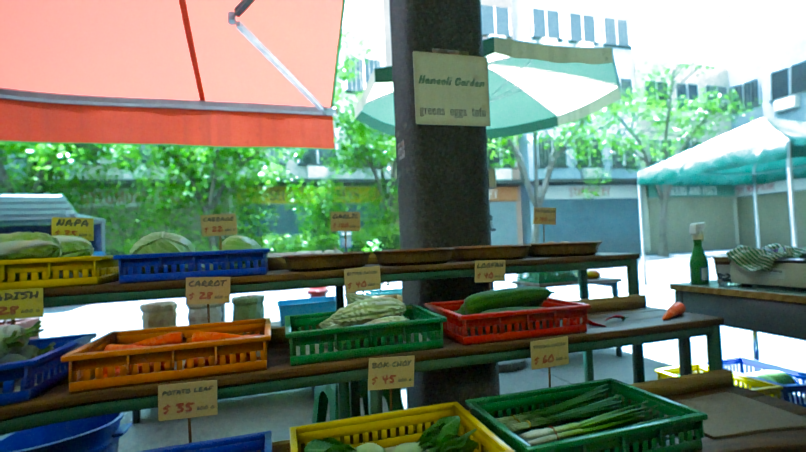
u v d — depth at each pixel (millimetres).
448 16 1919
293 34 3143
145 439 2392
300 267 1414
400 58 2007
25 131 3213
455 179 1897
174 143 3467
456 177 1899
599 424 1012
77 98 3262
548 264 1609
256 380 1008
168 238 1320
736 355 3498
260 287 1324
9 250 1168
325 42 3238
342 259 1408
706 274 1631
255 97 3584
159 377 967
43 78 3133
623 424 1018
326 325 1272
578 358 3606
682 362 1673
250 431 2439
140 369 975
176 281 1259
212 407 951
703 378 1341
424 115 1862
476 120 1930
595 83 3547
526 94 3994
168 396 926
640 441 956
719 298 1527
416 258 1484
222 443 949
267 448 900
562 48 2672
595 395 1218
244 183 13019
